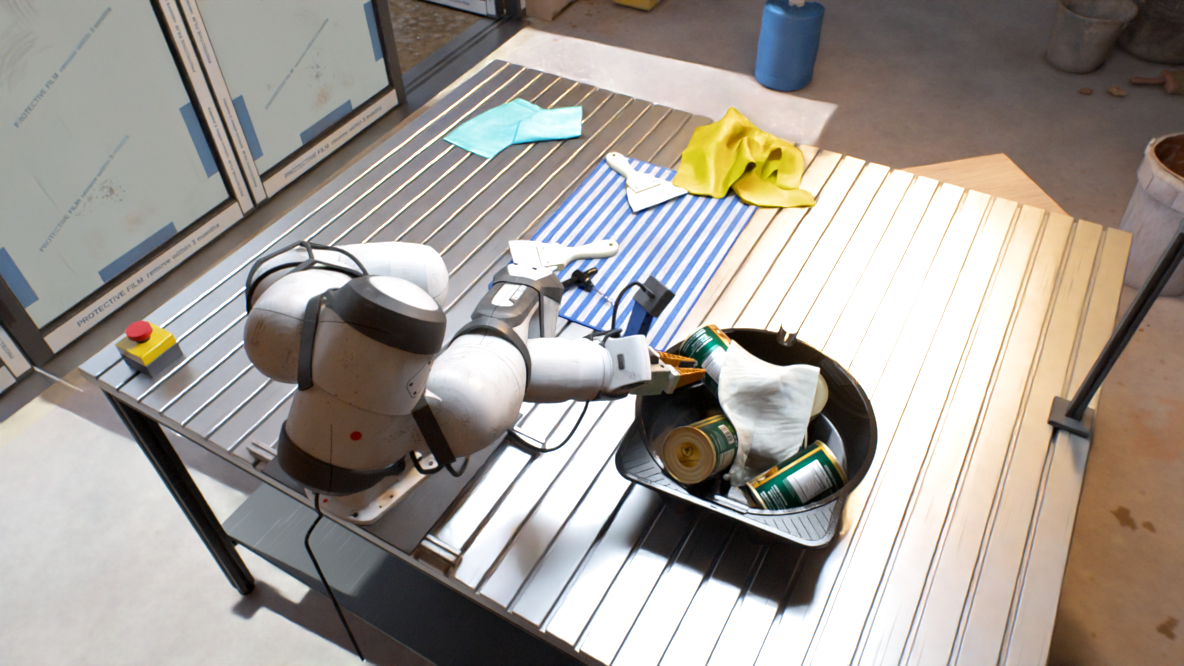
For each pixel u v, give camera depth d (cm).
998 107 362.5
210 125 286.6
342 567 186.9
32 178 242.2
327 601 206.0
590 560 120.4
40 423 247.3
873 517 124.7
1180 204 252.7
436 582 184.0
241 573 203.6
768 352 139.9
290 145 324.7
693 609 115.1
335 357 74.4
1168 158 273.5
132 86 259.4
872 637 111.8
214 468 234.8
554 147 196.3
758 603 115.4
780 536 111.1
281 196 324.3
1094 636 197.2
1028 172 328.4
